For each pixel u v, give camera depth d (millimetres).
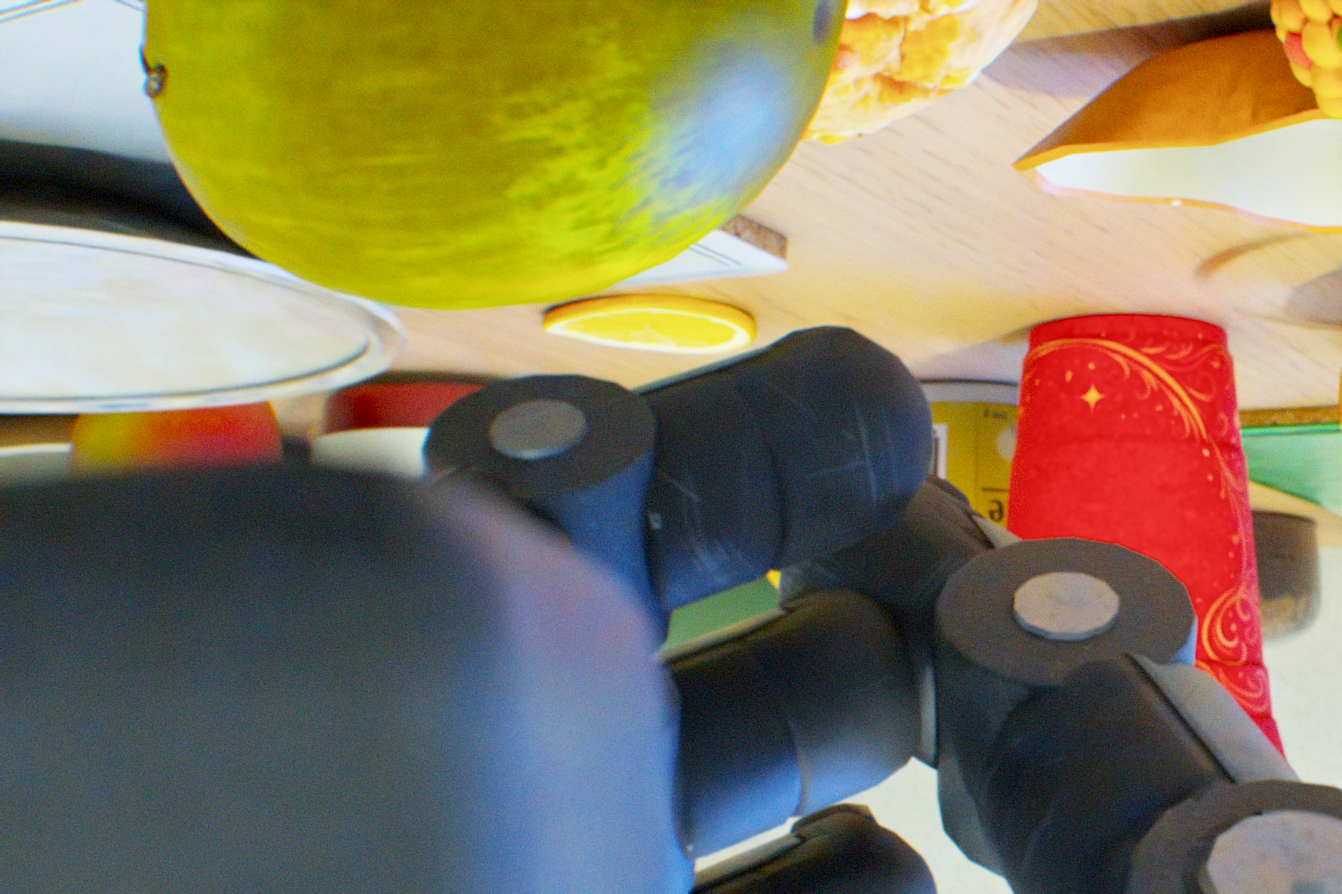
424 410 598
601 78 190
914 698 174
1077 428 538
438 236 198
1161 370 539
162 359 476
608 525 146
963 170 411
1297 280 504
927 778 1152
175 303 449
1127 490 532
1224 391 550
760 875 184
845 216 444
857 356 160
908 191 425
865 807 197
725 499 152
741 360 158
